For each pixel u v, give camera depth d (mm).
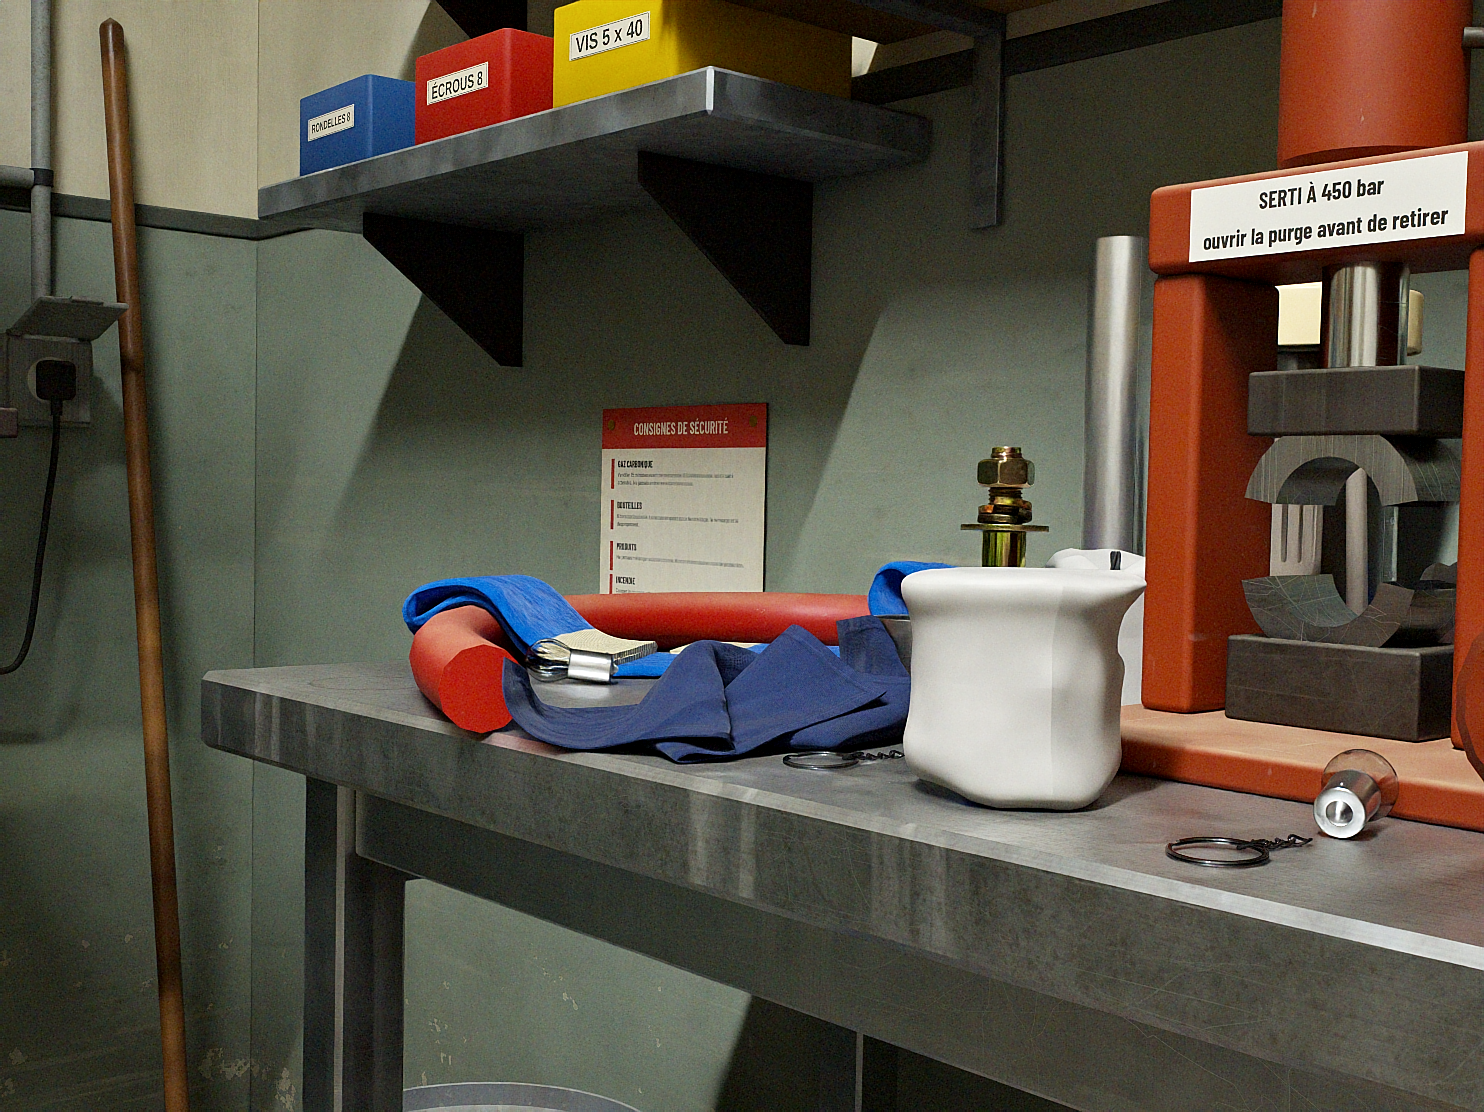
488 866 771
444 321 1654
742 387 1327
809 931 613
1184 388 674
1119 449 975
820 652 695
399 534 1725
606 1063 1473
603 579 1460
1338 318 640
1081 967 462
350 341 1795
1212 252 658
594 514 1475
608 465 1452
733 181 1205
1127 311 972
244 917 1983
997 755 535
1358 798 498
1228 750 584
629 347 1434
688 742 629
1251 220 645
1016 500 765
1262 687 656
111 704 1868
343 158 1399
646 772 608
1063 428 1093
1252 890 434
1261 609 659
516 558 1566
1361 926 404
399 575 1726
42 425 1766
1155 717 667
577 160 1192
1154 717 667
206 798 1945
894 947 519
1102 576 554
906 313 1195
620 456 1439
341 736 774
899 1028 580
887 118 1139
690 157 1173
